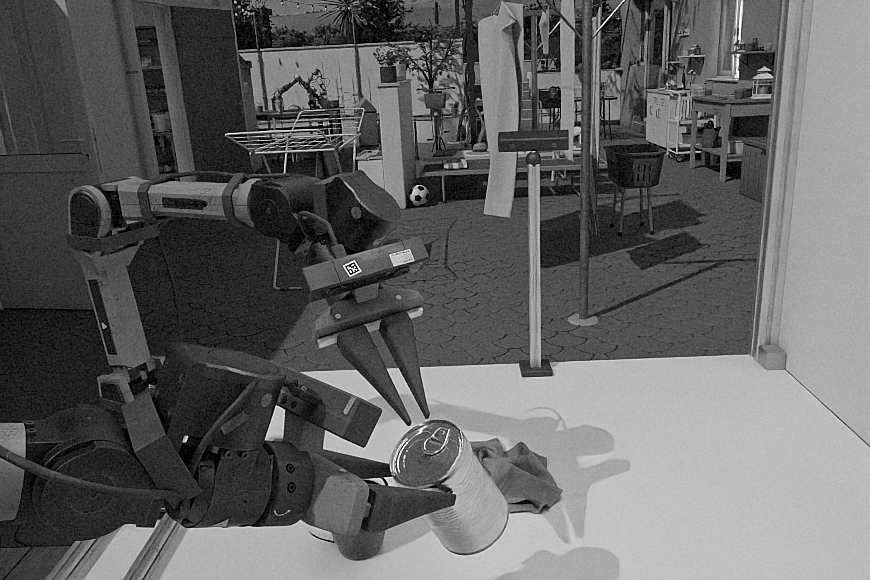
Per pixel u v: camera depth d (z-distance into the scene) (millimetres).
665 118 9820
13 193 4262
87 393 3236
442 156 8312
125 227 944
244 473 472
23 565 2094
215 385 447
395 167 6940
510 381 1351
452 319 3942
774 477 1007
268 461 492
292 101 14062
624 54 14116
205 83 7846
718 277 4430
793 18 1191
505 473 989
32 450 399
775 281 1337
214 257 5559
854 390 1108
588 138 3517
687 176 8131
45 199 4232
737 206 6434
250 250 5724
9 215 4315
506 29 4076
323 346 710
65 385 3334
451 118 13107
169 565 888
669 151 9505
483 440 1145
